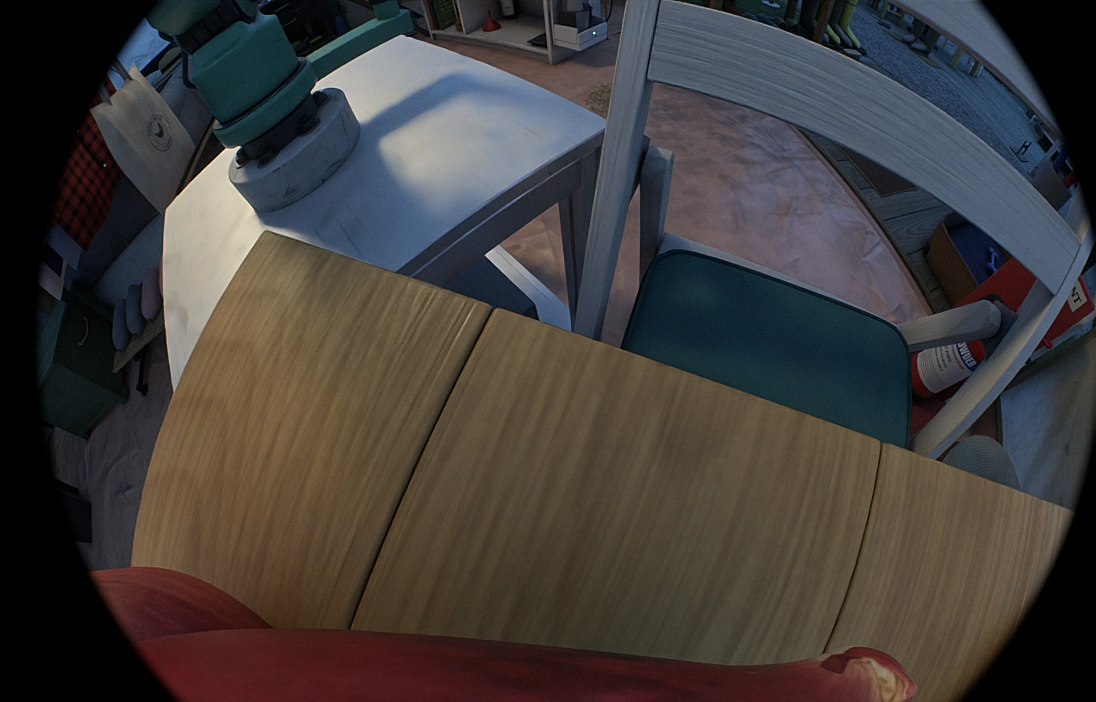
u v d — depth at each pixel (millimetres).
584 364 101
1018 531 63
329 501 88
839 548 77
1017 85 79
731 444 91
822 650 65
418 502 88
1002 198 131
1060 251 112
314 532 85
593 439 93
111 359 795
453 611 77
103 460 746
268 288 118
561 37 1220
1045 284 133
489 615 77
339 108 279
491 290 634
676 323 343
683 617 74
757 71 172
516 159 287
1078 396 299
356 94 366
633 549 82
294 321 112
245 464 92
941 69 1787
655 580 79
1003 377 192
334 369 104
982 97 1708
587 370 101
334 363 105
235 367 106
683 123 1165
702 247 414
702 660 69
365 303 112
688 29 171
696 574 79
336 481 91
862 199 1018
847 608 69
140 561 72
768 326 337
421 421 97
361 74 392
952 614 59
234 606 51
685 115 1185
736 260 406
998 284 475
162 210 538
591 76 1310
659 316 347
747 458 89
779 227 975
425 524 86
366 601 77
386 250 258
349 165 305
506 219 302
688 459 90
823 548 77
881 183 1053
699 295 353
